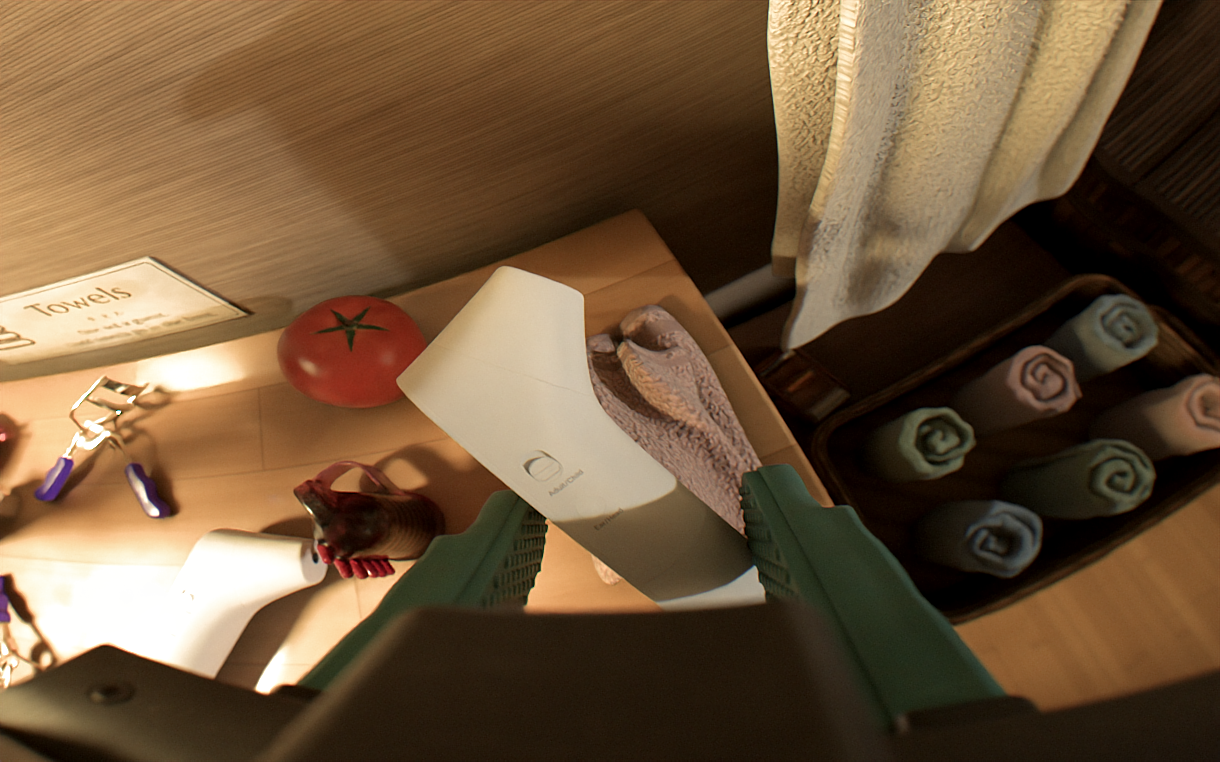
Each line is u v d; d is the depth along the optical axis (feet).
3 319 1.016
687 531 0.231
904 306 0.986
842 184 0.488
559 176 0.848
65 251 0.883
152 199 0.813
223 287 0.962
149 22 0.646
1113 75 0.478
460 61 0.704
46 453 0.901
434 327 0.845
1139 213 0.579
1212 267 0.387
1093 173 0.708
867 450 0.690
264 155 0.773
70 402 1.009
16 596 0.599
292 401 0.829
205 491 0.721
